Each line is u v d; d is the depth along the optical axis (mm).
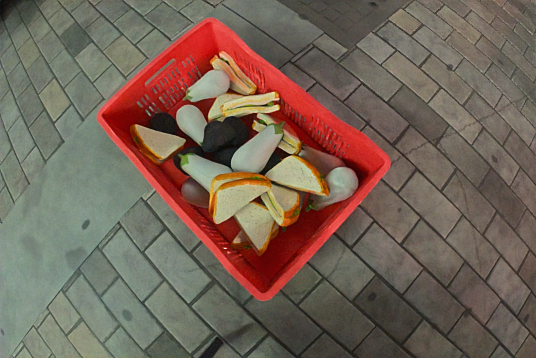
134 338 669
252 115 804
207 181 630
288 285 716
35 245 716
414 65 876
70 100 837
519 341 668
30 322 656
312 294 712
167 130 745
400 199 772
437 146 812
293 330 689
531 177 795
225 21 903
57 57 882
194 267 723
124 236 735
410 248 741
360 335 686
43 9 958
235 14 911
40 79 858
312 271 725
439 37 911
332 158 705
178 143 732
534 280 714
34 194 754
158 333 676
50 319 667
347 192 620
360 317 697
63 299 685
